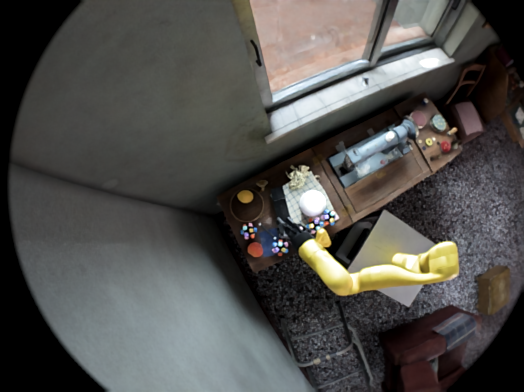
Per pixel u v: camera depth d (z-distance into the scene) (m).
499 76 1.084
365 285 0.601
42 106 0.284
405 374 0.990
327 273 0.657
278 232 0.833
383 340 1.547
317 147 1.293
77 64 0.279
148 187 0.915
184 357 0.646
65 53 0.237
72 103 0.346
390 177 1.226
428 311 1.699
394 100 1.376
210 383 0.650
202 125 0.729
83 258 0.490
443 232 1.826
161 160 0.786
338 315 1.801
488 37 0.877
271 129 1.035
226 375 0.779
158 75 0.446
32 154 0.351
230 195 1.291
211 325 0.973
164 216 1.147
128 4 0.244
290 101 1.042
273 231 1.234
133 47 0.338
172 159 0.823
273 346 1.505
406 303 1.116
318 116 1.027
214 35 0.423
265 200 1.269
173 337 0.674
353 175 1.242
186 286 0.988
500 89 1.146
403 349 1.259
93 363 0.297
